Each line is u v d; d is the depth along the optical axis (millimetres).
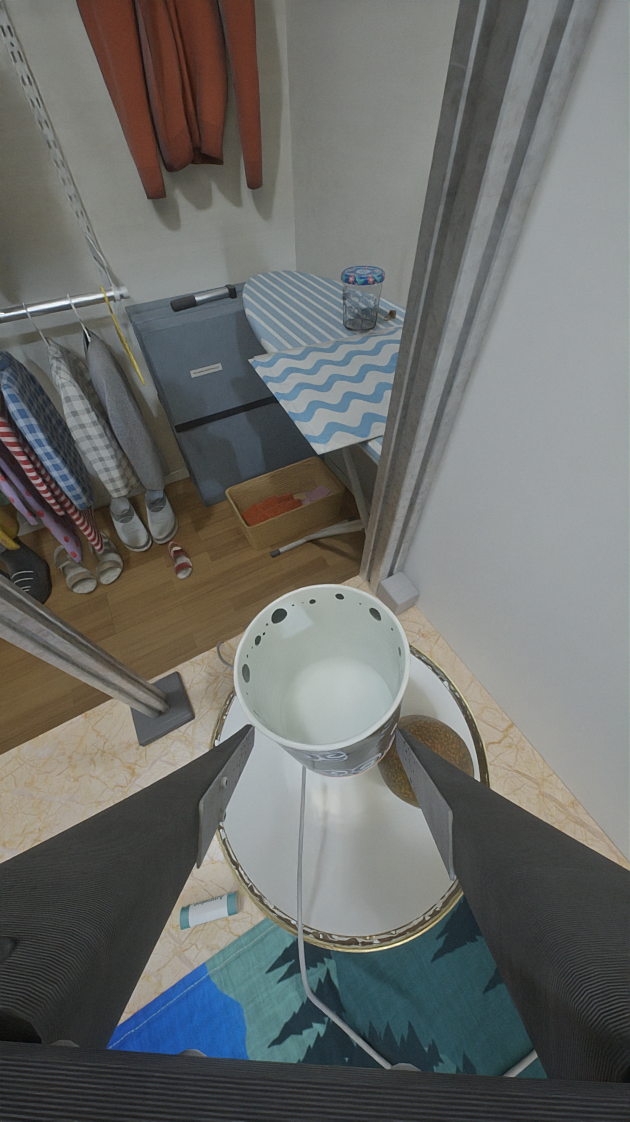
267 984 279
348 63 808
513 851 75
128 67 811
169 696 400
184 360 1145
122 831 79
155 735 377
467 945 290
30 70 790
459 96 157
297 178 1127
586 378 194
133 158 930
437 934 294
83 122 875
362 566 480
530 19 129
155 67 804
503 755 372
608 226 161
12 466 995
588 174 160
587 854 74
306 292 855
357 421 532
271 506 1555
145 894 67
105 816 85
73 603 1359
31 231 961
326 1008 254
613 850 325
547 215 179
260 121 950
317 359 644
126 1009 273
